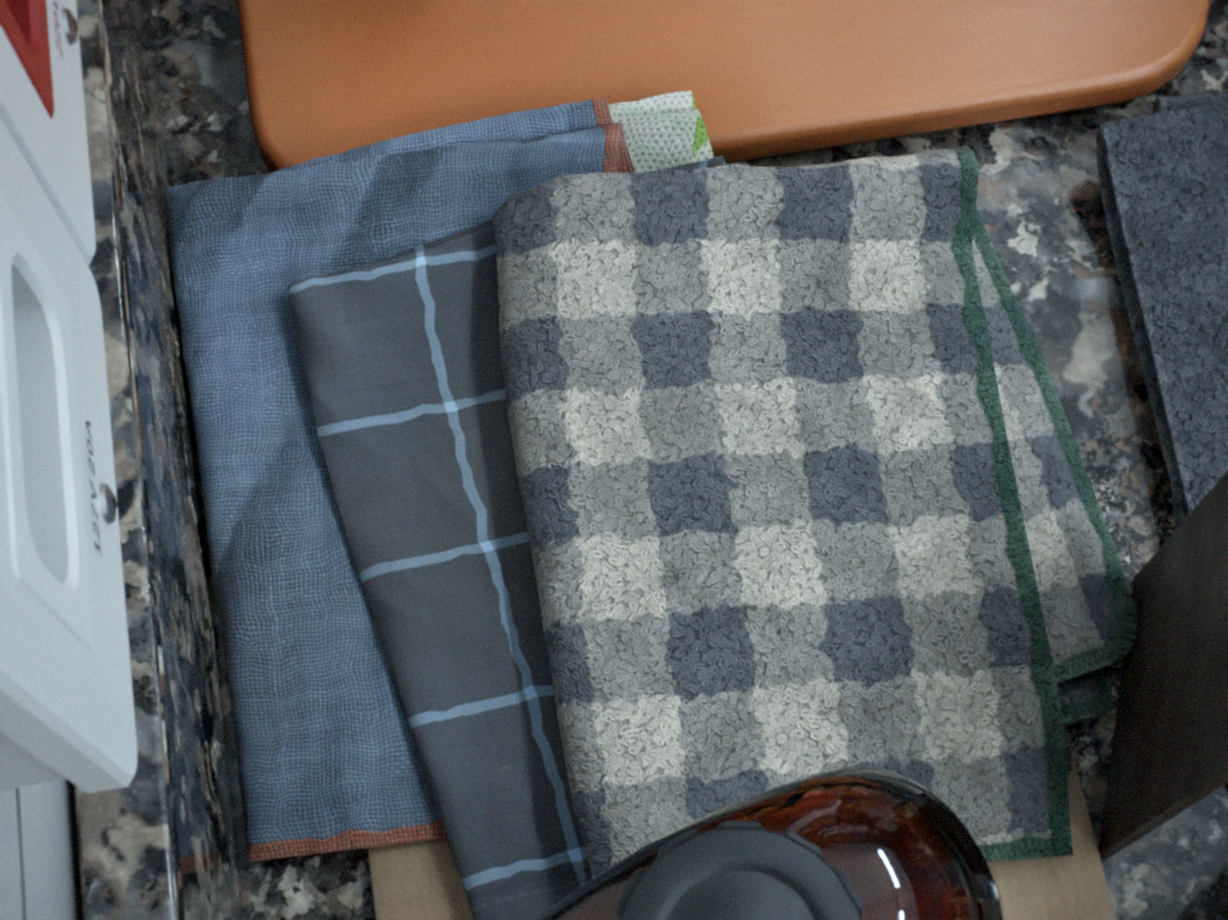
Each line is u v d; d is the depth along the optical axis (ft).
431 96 1.620
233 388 1.537
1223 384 1.532
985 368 1.532
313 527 1.503
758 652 1.417
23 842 1.140
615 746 1.373
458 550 1.482
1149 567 1.476
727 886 0.742
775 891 0.742
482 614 1.463
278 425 1.533
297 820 1.432
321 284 1.536
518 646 1.454
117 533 0.841
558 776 1.432
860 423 1.501
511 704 1.438
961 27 1.639
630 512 1.440
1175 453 1.526
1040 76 1.621
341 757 1.437
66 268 0.823
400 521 1.488
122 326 1.365
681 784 1.380
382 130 1.608
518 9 1.650
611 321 1.489
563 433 1.452
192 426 1.568
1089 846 1.438
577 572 1.411
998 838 1.422
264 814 1.436
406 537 1.483
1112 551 1.522
